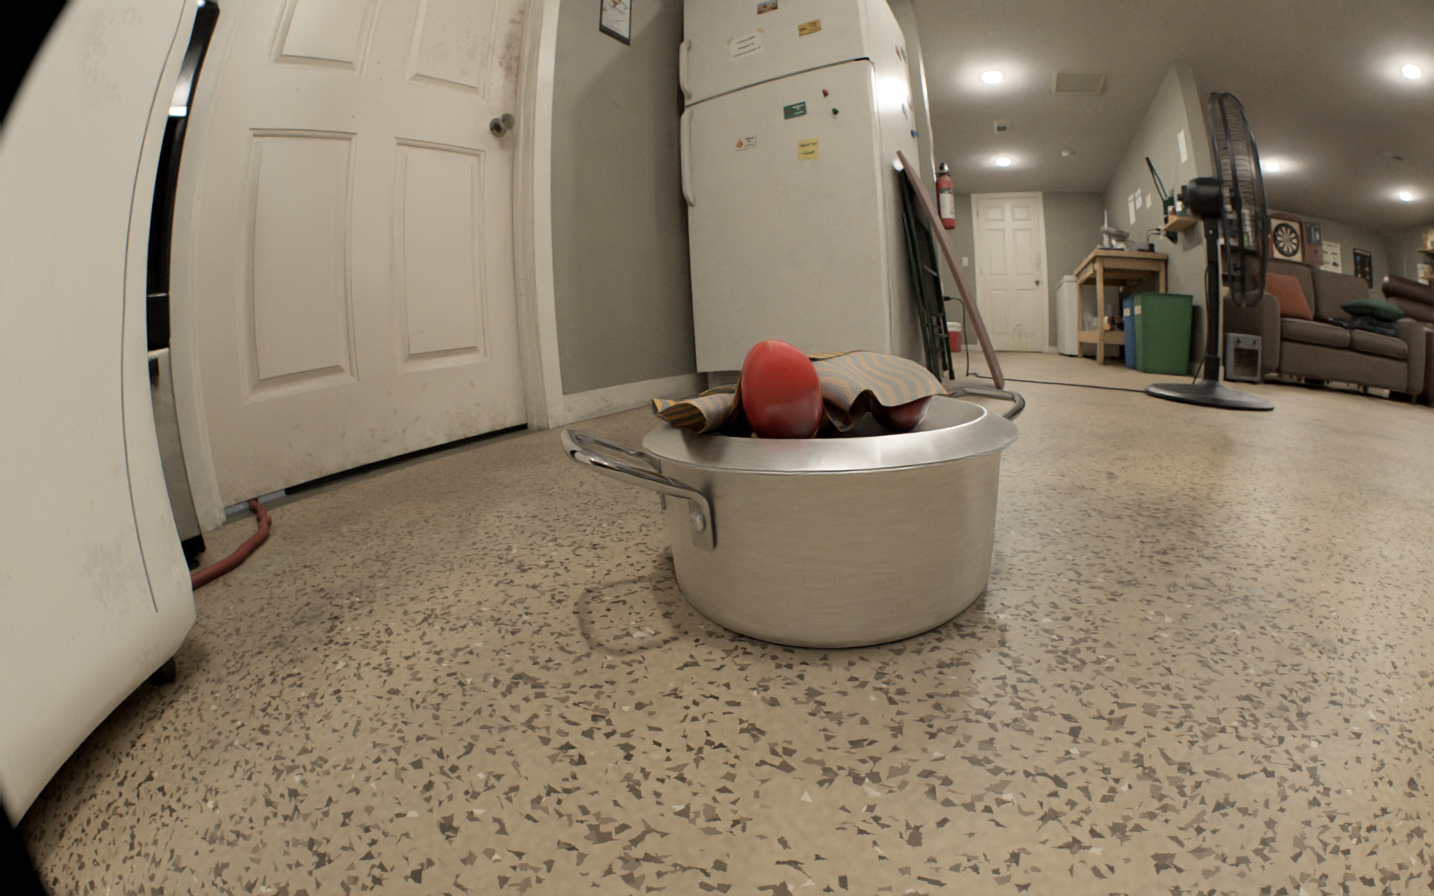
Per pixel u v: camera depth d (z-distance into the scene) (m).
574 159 1.322
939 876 0.150
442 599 0.387
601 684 0.286
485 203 1.145
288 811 0.136
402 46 0.768
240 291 0.603
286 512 0.652
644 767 0.220
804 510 0.288
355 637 0.310
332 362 0.837
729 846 0.174
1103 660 0.266
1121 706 0.223
